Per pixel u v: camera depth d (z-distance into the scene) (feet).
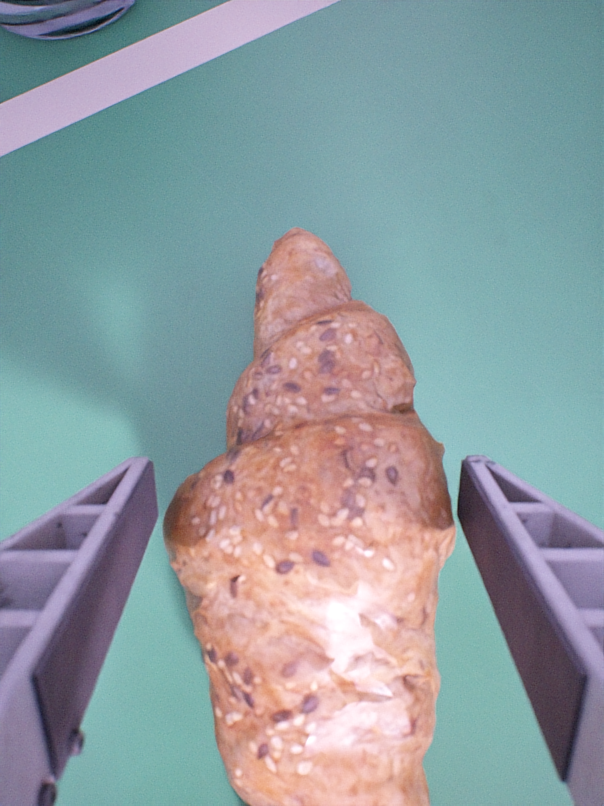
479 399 0.572
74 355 0.596
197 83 0.688
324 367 0.449
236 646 0.394
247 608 0.392
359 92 0.678
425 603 0.415
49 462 0.566
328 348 0.451
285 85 0.684
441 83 0.679
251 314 0.604
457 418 0.567
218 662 0.407
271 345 0.483
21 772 0.249
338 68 0.689
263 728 0.388
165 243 0.629
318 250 0.526
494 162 0.647
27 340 0.602
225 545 0.397
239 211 0.638
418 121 0.665
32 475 0.563
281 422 0.442
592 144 0.650
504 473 0.422
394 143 0.657
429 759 0.487
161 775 0.489
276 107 0.675
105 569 0.345
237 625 0.394
